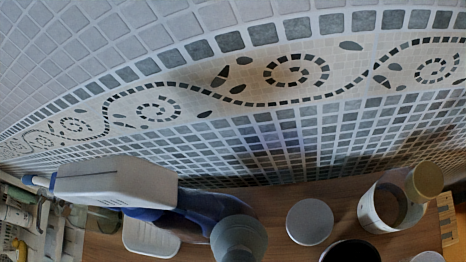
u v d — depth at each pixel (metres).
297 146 0.257
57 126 0.230
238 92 0.174
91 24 0.110
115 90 0.172
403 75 0.138
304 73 0.151
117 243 0.357
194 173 0.357
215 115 0.204
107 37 0.122
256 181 0.385
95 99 0.182
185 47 0.134
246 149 0.268
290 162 0.302
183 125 0.222
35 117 0.210
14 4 0.081
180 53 0.138
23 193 0.608
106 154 0.304
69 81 0.157
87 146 0.281
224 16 0.113
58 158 0.343
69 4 0.094
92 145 0.277
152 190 0.115
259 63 0.145
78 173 0.115
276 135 0.235
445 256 0.529
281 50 0.134
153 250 0.316
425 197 0.112
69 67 0.142
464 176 0.435
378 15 0.099
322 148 0.260
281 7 0.106
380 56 0.126
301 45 0.128
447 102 0.156
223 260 0.085
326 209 0.240
